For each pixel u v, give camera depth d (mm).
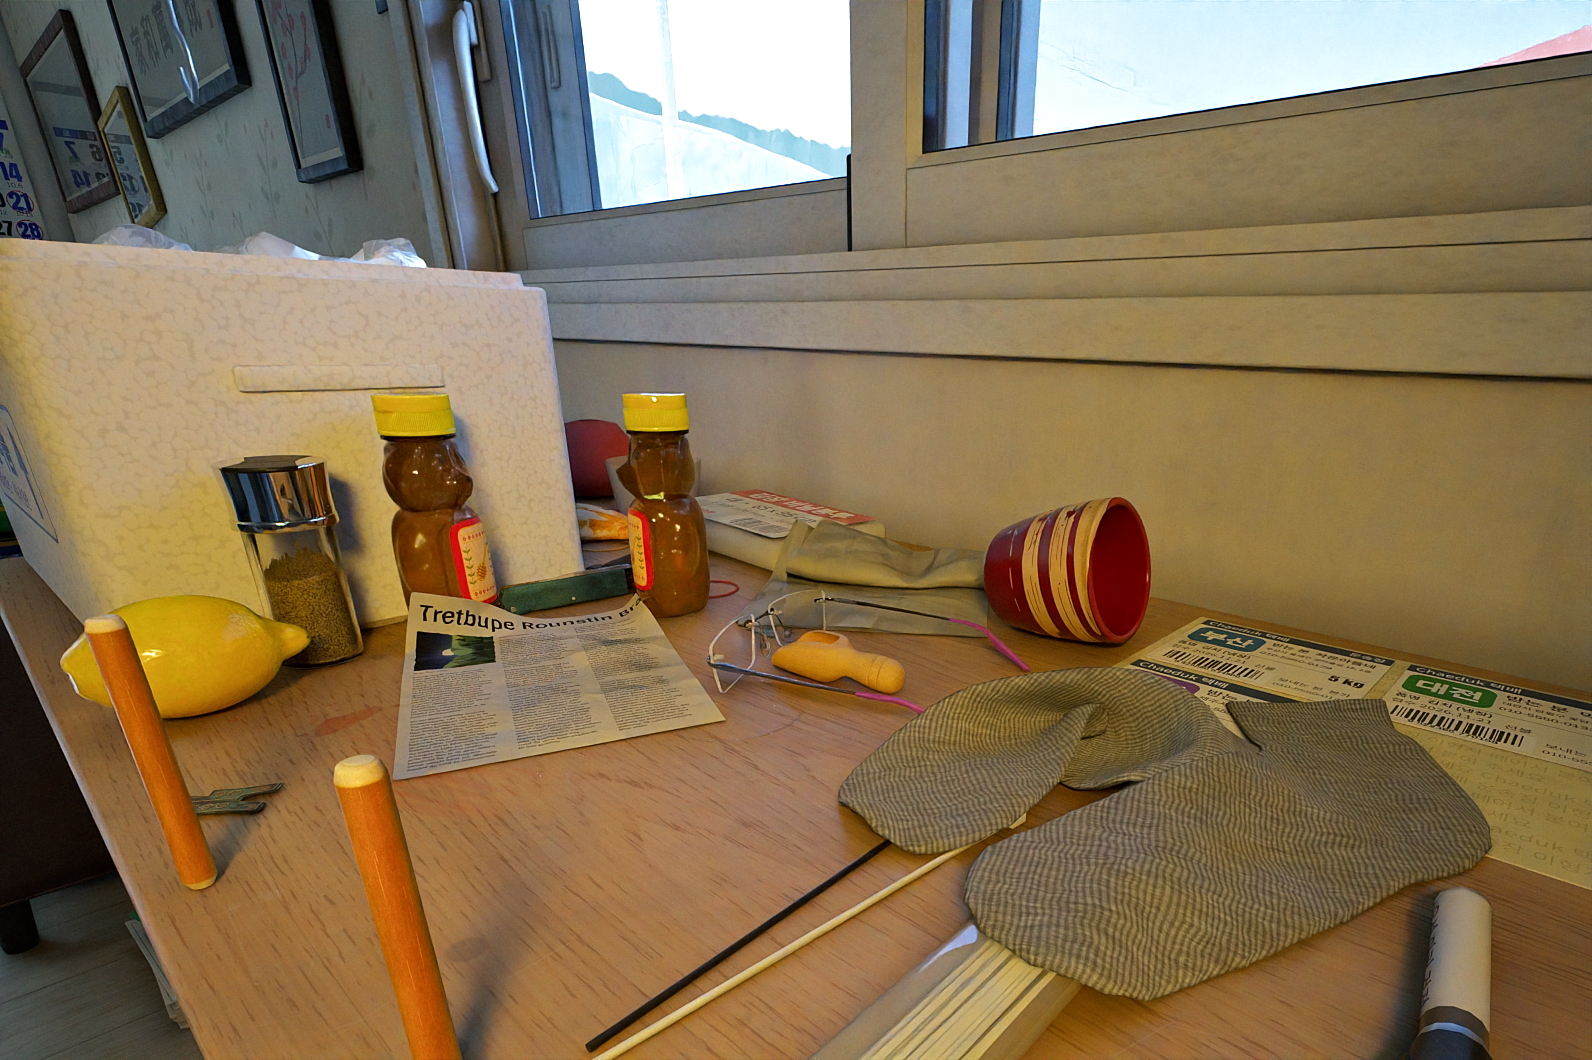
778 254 942
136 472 445
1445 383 516
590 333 1097
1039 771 371
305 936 276
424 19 1188
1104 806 319
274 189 1727
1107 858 285
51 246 411
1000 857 289
